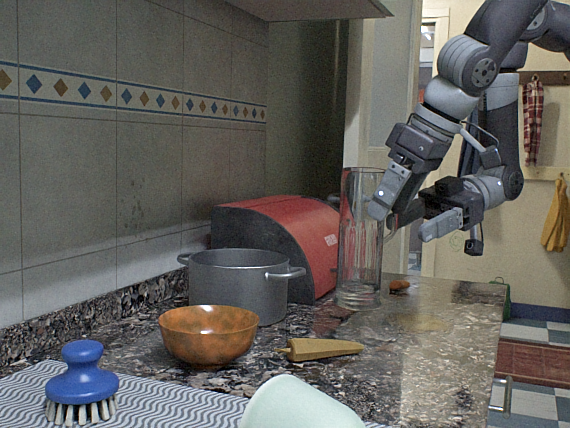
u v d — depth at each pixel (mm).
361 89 1634
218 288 970
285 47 1634
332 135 2083
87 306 931
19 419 644
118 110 973
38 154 821
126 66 985
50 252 855
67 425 628
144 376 773
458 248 4477
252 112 1444
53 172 849
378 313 1098
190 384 753
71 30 862
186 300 1142
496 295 1262
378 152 1875
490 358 883
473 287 1327
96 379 650
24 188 802
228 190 1357
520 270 4339
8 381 741
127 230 1019
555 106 4156
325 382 774
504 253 4366
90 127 914
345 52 2156
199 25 1189
